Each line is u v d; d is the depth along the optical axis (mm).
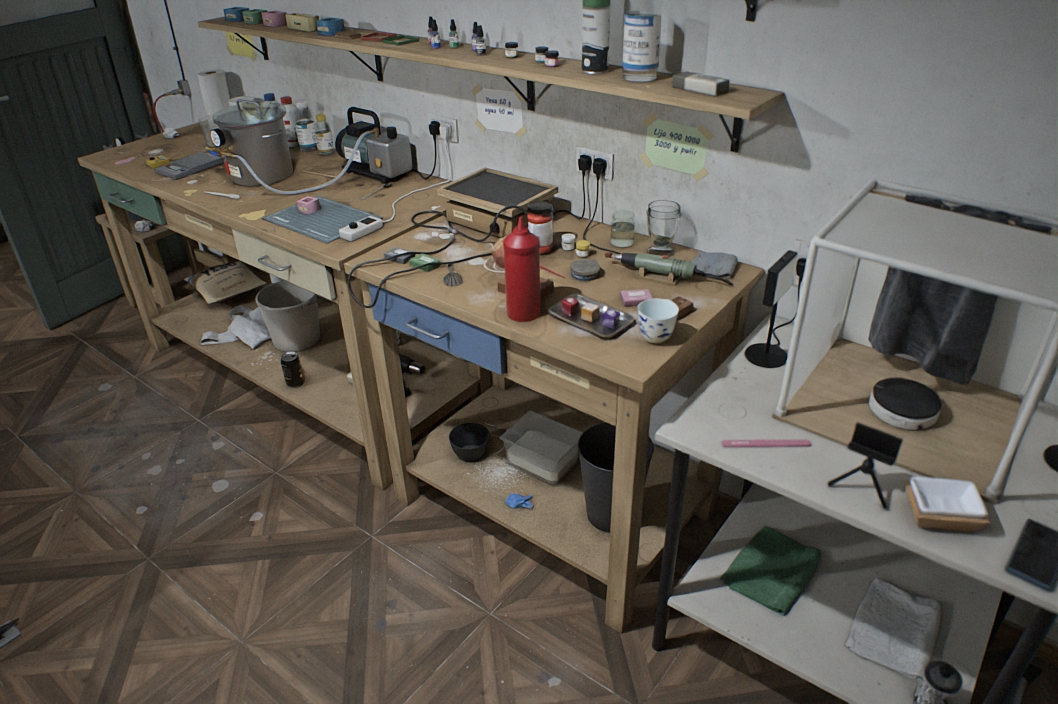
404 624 2039
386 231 2124
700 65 1764
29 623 2040
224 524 2356
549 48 1997
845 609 1791
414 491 2417
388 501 2434
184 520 2371
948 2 1399
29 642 1989
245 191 2407
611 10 1838
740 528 2018
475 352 1804
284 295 2953
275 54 2718
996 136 1452
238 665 1935
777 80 1669
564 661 1938
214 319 3103
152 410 2854
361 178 2480
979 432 1521
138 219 3194
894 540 1312
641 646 1970
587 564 2002
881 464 1461
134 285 3021
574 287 1832
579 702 1840
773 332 1861
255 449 2657
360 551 2258
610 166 2041
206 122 3071
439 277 1887
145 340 3276
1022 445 1497
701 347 1803
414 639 1999
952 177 1537
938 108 1494
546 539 2079
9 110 2962
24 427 2775
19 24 2887
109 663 1937
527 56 1991
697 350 1788
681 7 1727
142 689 1875
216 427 2763
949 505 1334
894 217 1451
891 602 1797
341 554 2249
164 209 2537
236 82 2949
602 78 1781
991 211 1466
